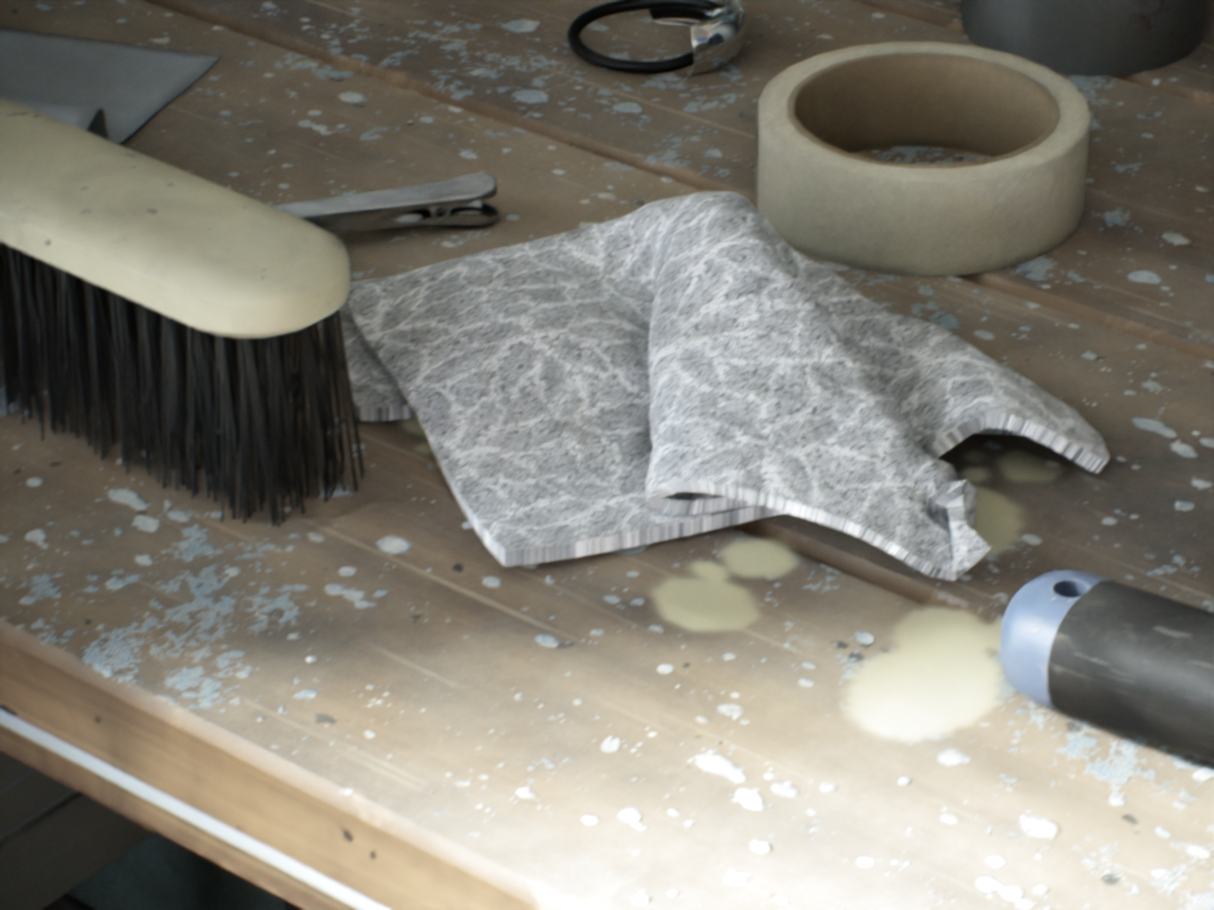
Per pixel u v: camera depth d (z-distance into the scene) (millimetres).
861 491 790
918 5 1097
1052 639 730
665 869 694
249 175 982
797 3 1098
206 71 1047
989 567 797
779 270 843
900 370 853
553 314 866
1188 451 845
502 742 733
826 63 983
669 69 1041
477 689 751
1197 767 726
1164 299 917
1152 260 938
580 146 1006
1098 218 961
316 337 819
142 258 790
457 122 1016
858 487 791
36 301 858
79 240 801
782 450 796
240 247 792
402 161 991
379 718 741
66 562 797
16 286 836
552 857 697
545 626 774
